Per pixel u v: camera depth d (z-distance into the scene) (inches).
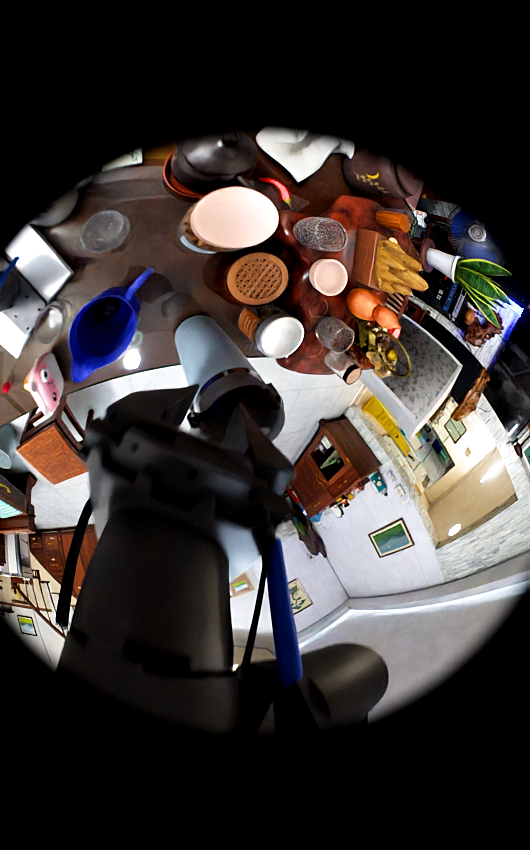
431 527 53.10
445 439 150.48
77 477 43.37
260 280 9.09
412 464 212.95
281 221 5.42
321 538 125.18
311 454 98.29
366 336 14.75
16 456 20.28
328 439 89.78
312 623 83.29
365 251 7.00
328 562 119.40
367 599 79.05
